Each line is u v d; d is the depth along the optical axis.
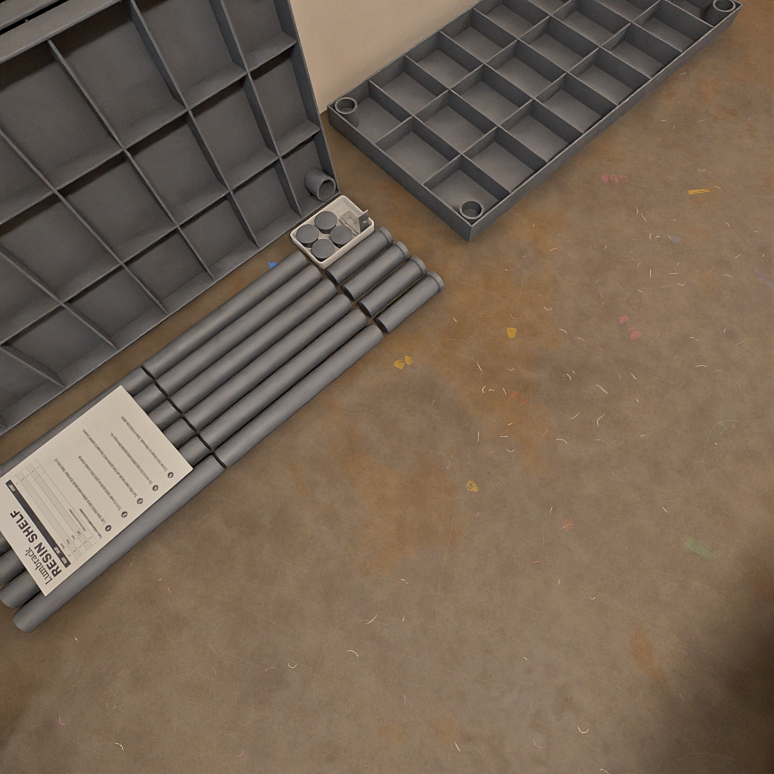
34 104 0.662
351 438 0.888
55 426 0.870
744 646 0.764
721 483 0.849
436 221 1.052
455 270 1.008
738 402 0.899
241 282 1.007
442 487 0.855
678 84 1.173
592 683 0.749
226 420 0.864
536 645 0.768
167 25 0.706
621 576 0.800
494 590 0.796
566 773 0.712
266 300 0.947
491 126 1.096
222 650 0.774
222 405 0.883
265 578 0.809
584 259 1.011
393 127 1.139
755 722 0.730
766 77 1.173
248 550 0.824
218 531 0.836
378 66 1.189
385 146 1.104
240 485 0.862
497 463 0.868
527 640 0.770
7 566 0.788
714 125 1.127
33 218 0.746
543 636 0.772
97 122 0.722
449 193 1.071
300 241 1.010
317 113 0.908
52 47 0.607
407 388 0.920
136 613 0.795
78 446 0.851
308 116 0.943
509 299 0.982
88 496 0.821
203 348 0.914
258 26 0.788
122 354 0.955
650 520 0.830
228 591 0.803
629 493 0.846
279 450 0.883
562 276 0.998
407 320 0.970
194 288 0.993
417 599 0.793
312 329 0.927
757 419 0.887
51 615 0.784
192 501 0.854
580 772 0.712
